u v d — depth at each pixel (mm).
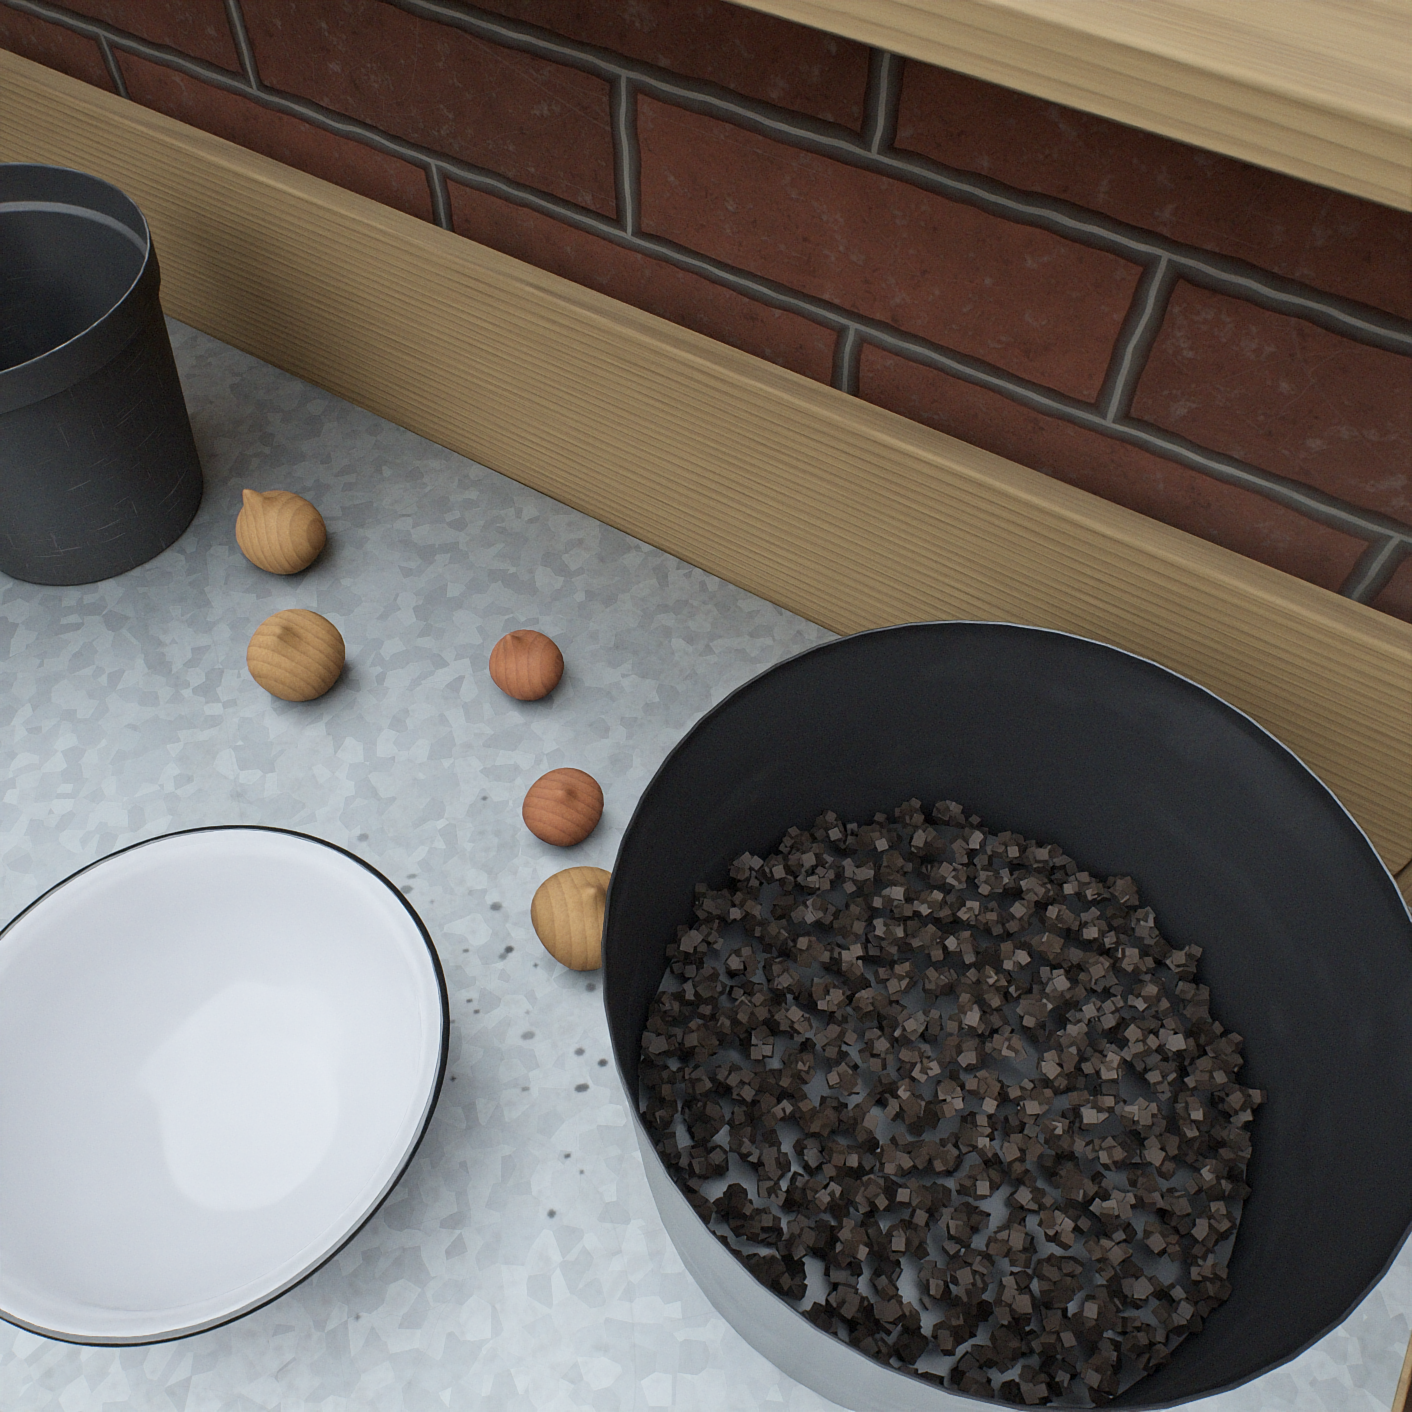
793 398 476
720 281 536
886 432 464
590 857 493
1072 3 251
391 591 573
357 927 427
